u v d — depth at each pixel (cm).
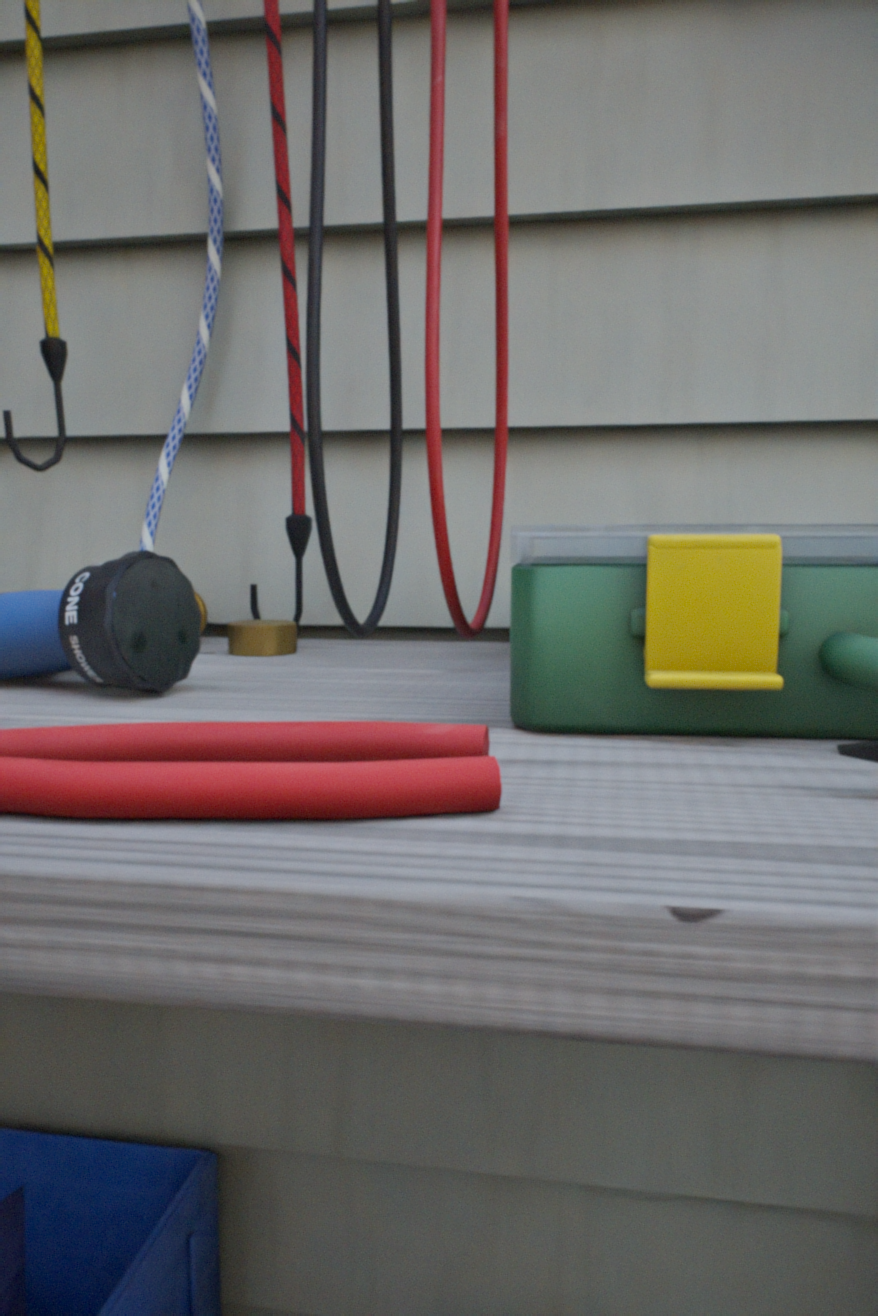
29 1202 63.5
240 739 23.5
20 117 57.1
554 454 54.4
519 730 28.9
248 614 57.6
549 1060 58.6
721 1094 56.9
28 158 57.0
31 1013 64.4
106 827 19.1
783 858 17.2
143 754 23.4
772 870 16.5
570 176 51.6
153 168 55.7
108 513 59.0
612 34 51.2
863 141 49.1
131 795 19.0
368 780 19.1
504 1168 59.1
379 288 54.8
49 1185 63.1
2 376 58.8
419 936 15.9
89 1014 63.7
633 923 15.2
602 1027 15.5
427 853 17.5
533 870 16.6
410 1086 60.0
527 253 53.3
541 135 51.9
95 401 57.8
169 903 16.6
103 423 57.7
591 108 51.4
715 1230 58.2
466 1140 59.5
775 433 52.4
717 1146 56.9
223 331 56.4
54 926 17.0
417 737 23.3
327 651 49.9
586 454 54.1
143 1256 52.1
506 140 44.9
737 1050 15.2
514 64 52.1
